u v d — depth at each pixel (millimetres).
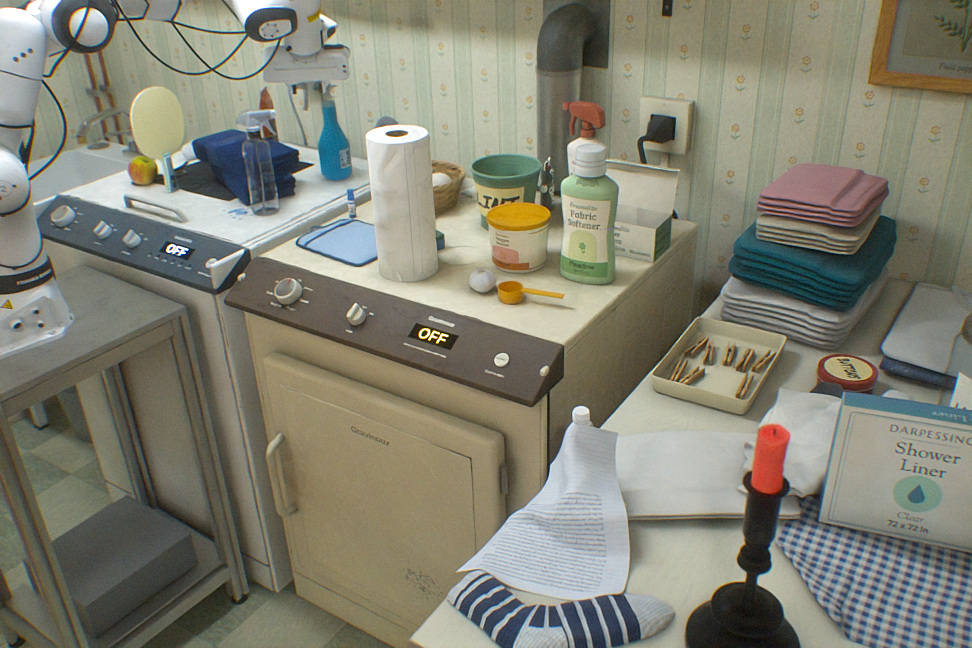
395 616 2061
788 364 1583
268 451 1890
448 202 2047
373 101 2454
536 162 1939
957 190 1731
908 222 1807
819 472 1244
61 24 1582
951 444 1107
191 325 1966
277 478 1926
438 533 1752
